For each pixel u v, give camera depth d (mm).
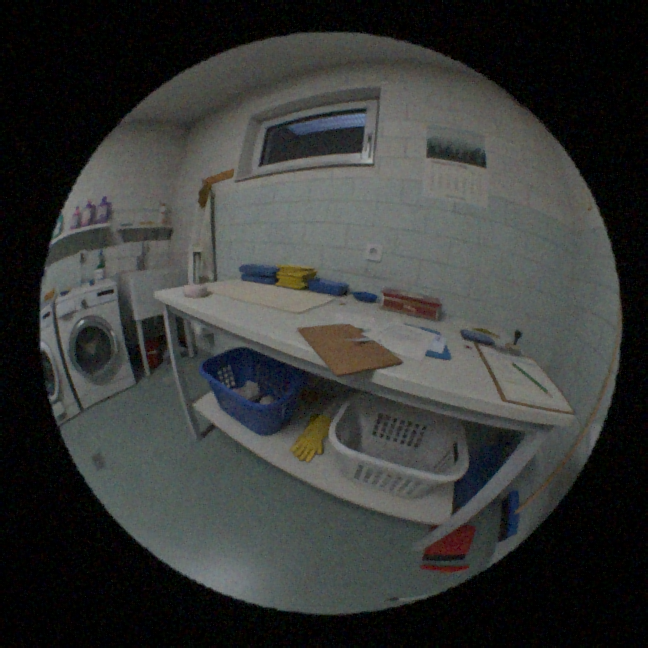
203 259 1379
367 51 473
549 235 579
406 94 646
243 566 391
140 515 382
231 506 683
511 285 740
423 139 723
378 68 608
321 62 665
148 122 815
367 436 901
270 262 1260
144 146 998
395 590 292
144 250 1537
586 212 291
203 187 1253
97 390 887
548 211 543
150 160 1167
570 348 531
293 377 1034
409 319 725
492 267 764
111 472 496
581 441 239
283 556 494
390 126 761
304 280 1006
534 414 249
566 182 387
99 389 906
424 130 701
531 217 606
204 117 1227
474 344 546
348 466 640
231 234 1349
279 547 536
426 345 487
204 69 405
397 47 327
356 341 463
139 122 693
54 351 458
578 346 468
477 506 359
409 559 474
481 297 819
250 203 1220
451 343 537
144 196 1314
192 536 448
